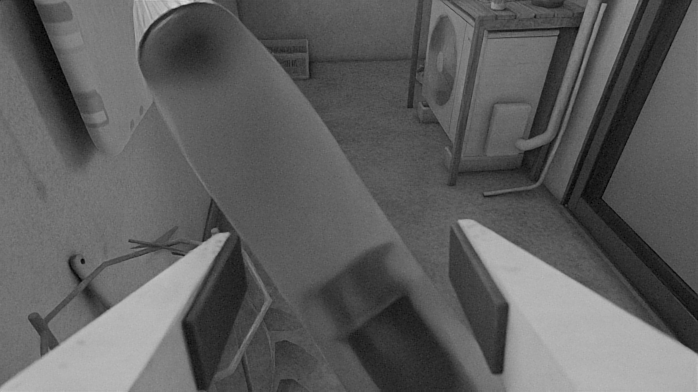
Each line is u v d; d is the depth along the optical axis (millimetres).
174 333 65
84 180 720
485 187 1893
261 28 2951
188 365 70
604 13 1485
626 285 1448
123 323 66
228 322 86
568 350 55
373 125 2353
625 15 1394
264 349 1241
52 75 651
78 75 604
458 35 1832
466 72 1615
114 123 674
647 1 1331
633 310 1365
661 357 53
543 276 72
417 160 2068
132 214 904
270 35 2985
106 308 722
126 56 738
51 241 618
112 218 811
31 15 612
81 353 59
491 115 1756
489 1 1603
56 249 628
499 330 70
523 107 1703
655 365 52
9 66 557
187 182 1340
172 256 1146
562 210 1767
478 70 1653
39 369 57
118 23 713
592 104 1571
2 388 54
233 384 1156
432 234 1642
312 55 3101
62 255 642
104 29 662
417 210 1759
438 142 2208
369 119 2410
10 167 544
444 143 2201
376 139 2229
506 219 1718
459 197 1832
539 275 72
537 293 67
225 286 85
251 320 1320
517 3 1614
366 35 3063
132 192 912
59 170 650
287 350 495
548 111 1846
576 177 1714
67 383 54
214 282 79
